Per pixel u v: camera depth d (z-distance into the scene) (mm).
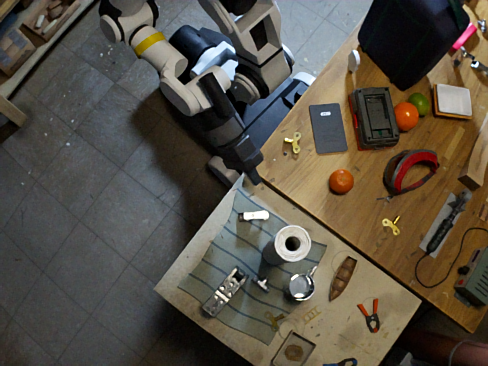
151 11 960
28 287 1832
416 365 1157
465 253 1103
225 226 1128
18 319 1798
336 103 1179
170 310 1831
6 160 1953
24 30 1899
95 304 1827
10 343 1769
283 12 2133
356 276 1108
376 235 1111
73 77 2044
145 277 1858
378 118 1123
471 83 1209
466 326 1061
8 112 1817
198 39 1704
